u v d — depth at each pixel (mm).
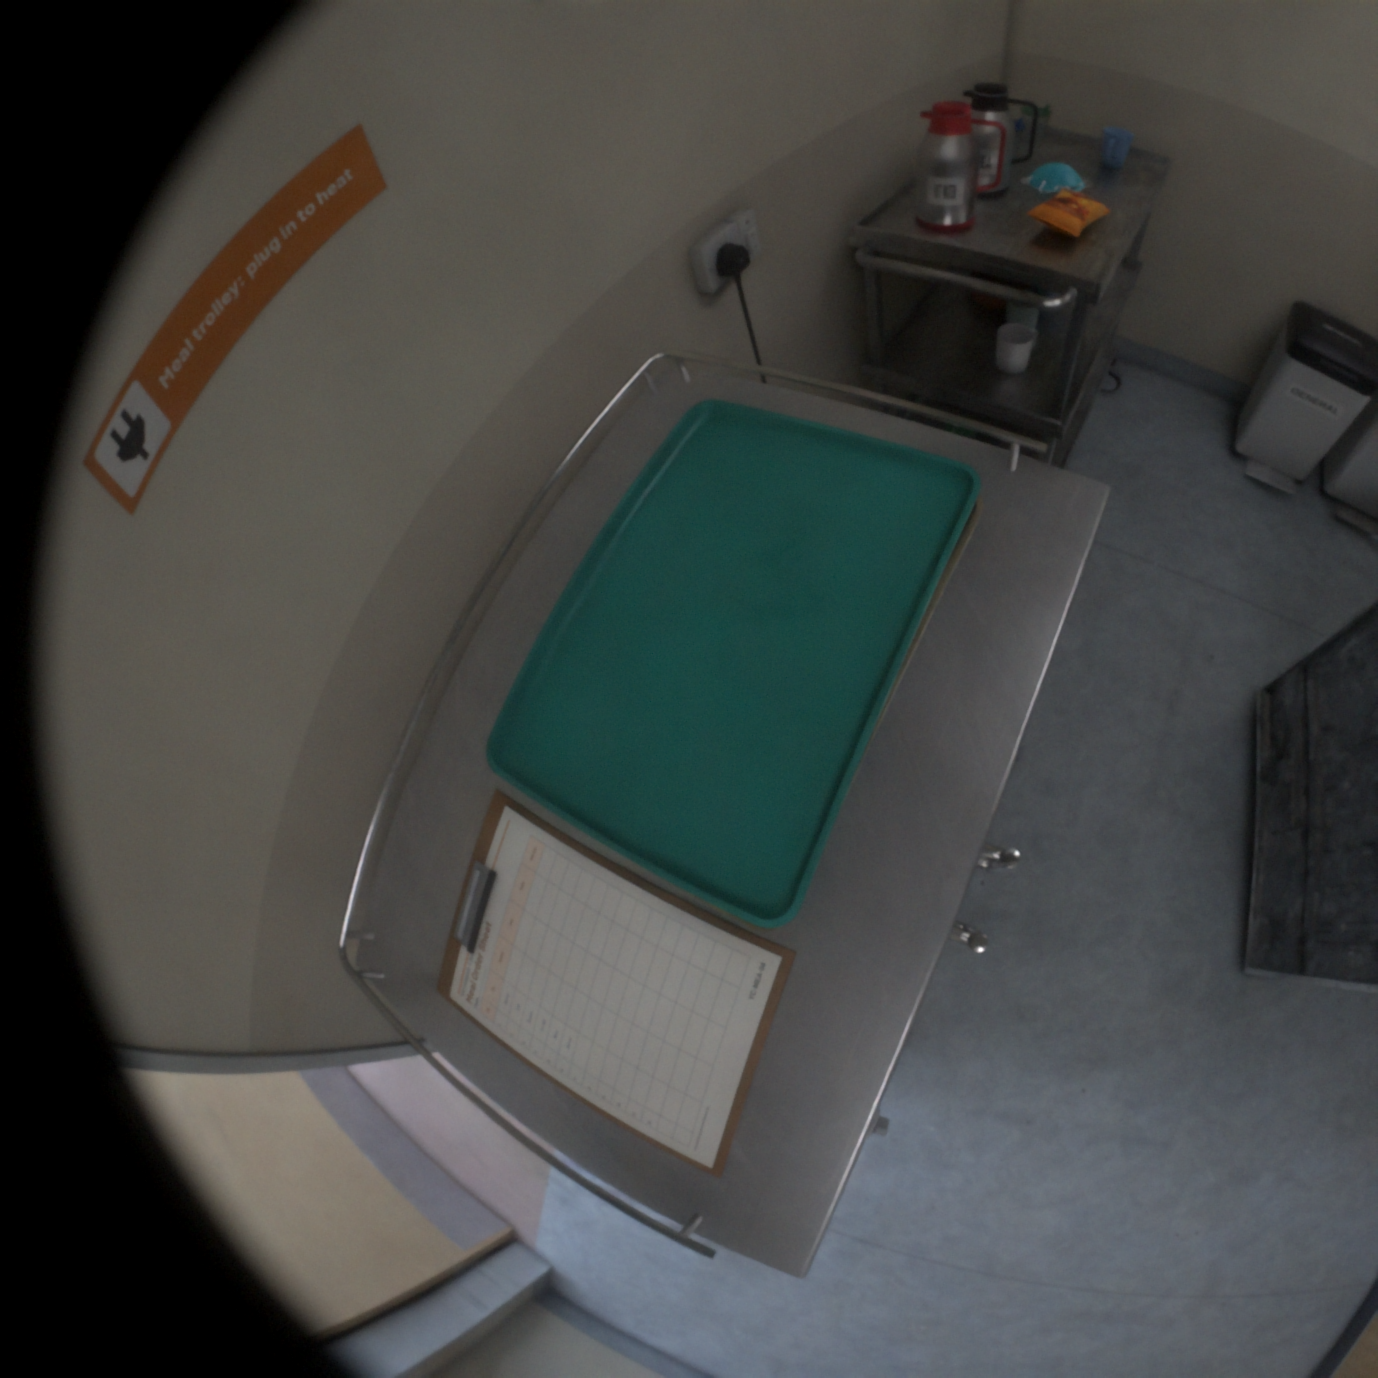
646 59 359
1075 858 1410
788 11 470
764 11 438
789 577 511
